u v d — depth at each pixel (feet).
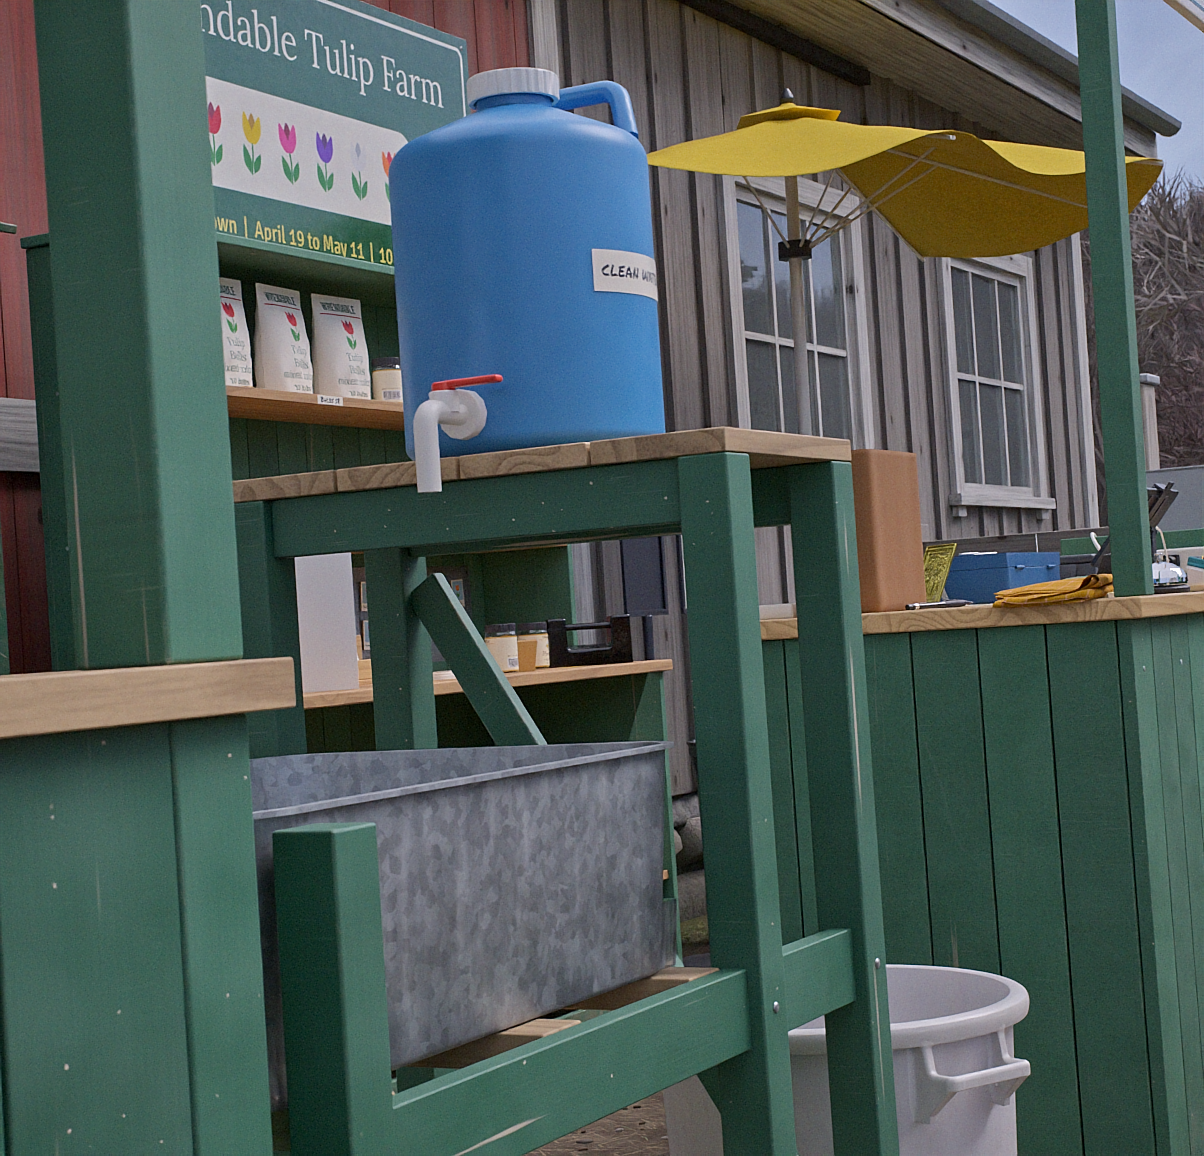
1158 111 34.424
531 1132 5.379
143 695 3.968
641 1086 5.873
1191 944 10.495
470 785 5.530
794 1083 7.687
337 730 15.806
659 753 6.424
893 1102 7.255
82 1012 3.887
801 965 6.807
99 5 4.185
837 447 7.214
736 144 20.273
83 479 4.225
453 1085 5.098
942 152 21.665
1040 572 13.202
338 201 17.582
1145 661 10.149
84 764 3.930
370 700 13.440
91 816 3.937
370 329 16.495
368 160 17.988
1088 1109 10.107
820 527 7.196
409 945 5.291
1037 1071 10.217
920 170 22.673
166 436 4.171
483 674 7.874
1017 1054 10.260
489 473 6.869
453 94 19.190
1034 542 26.495
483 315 6.958
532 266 6.943
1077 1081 10.138
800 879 10.790
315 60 17.439
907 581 11.107
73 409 4.234
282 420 15.415
